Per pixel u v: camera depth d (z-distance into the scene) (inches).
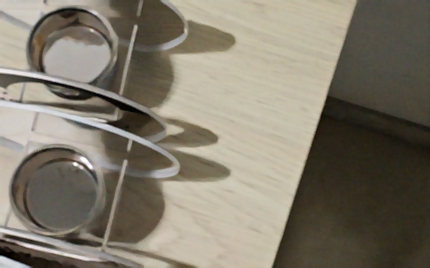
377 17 41.84
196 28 27.43
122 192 26.18
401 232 55.36
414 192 55.98
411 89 49.00
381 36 43.70
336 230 55.45
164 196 26.14
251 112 26.74
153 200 26.11
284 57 27.16
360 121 55.88
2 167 26.42
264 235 25.81
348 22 27.43
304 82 26.95
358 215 55.66
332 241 55.28
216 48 27.26
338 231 55.43
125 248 25.77
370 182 56.18
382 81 49.25
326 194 56.02
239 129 26.61
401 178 56.21
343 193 56.02
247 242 25.76
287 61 27.13
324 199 55.94
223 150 26.46
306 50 27.21
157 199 26.12
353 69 48.96
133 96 26.91
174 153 26.46
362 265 54.88
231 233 25.84
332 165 56.48
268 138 26.53
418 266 54.82
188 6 27.62
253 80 26.99
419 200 55.85
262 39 27.31
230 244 25.76
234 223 25.91
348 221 55.58
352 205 55.83
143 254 25.72
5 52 27.32
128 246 25.78
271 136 26.54
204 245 25.76
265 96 26.86
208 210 26.01
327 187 56.13
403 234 55.33
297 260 55.02
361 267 54.85
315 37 27.31
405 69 46.63
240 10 27.56
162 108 26.81
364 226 55.49
